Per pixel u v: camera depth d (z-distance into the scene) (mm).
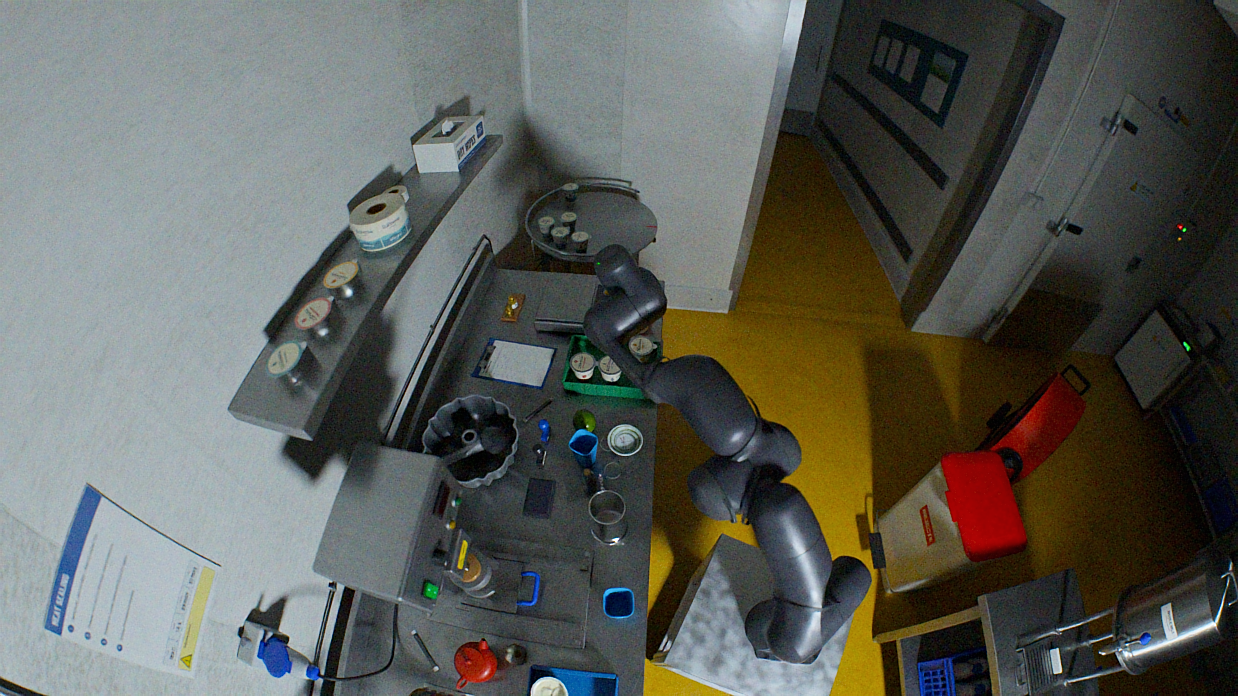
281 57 455
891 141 3165
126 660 150
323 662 597
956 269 2420
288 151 545
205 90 324
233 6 309
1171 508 1774
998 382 2556
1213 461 1646
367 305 642
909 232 2945
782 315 2796
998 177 1906
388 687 646
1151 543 1616
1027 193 1920
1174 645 371
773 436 719
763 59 1638
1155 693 899
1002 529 1167
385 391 986
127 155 224
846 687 1339
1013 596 898
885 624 1523
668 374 744
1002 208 2049
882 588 1640
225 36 321
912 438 2211
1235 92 890
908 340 2752
